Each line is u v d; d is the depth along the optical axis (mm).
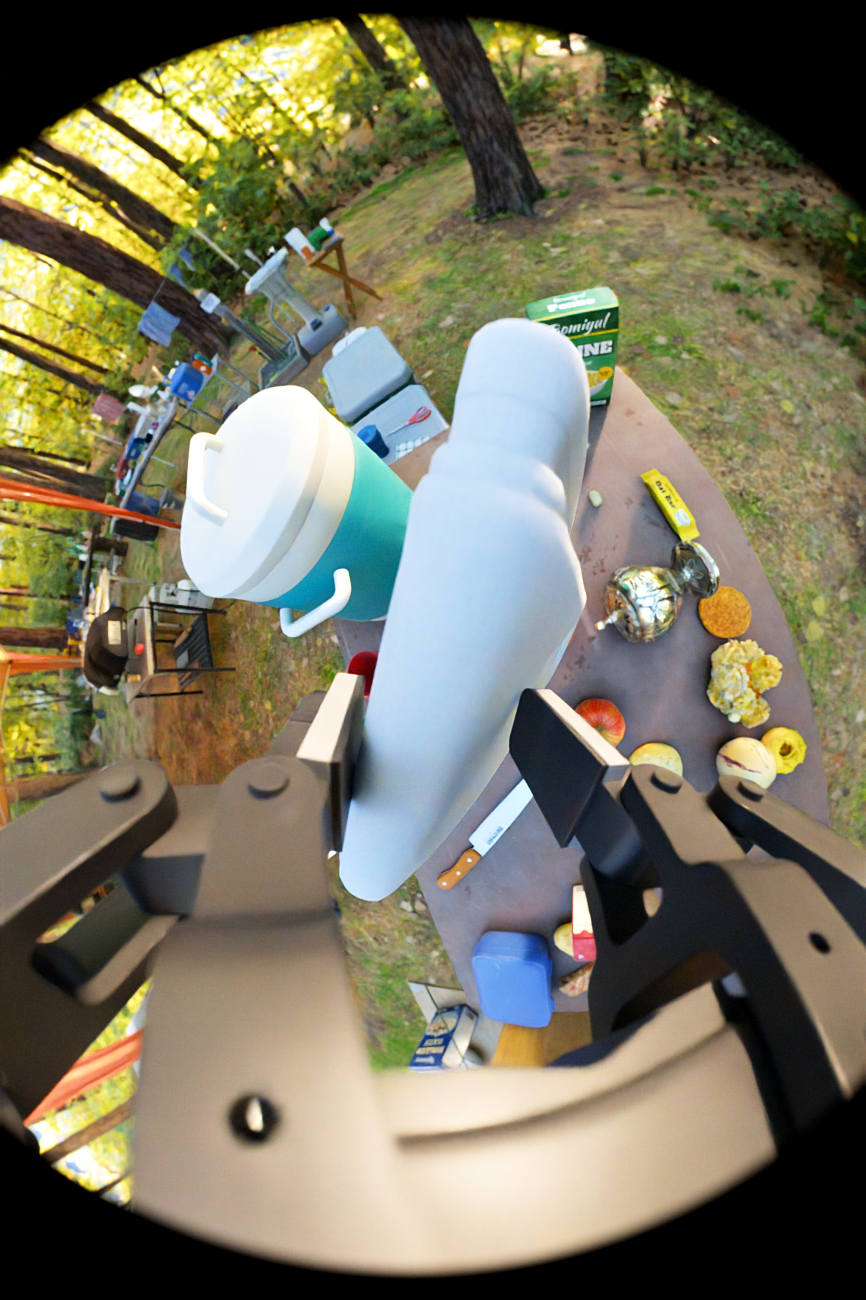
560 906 383
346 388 1193
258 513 232
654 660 354
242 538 241
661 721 344
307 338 1896
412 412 1009
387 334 1690
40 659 2284
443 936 474
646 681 358
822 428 543
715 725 305
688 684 329
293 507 234
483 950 382
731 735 292
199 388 1911
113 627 1543
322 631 1778
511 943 383
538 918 396
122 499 2538
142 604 1713
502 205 1141
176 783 2939
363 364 1155
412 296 1608
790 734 234
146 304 2121
